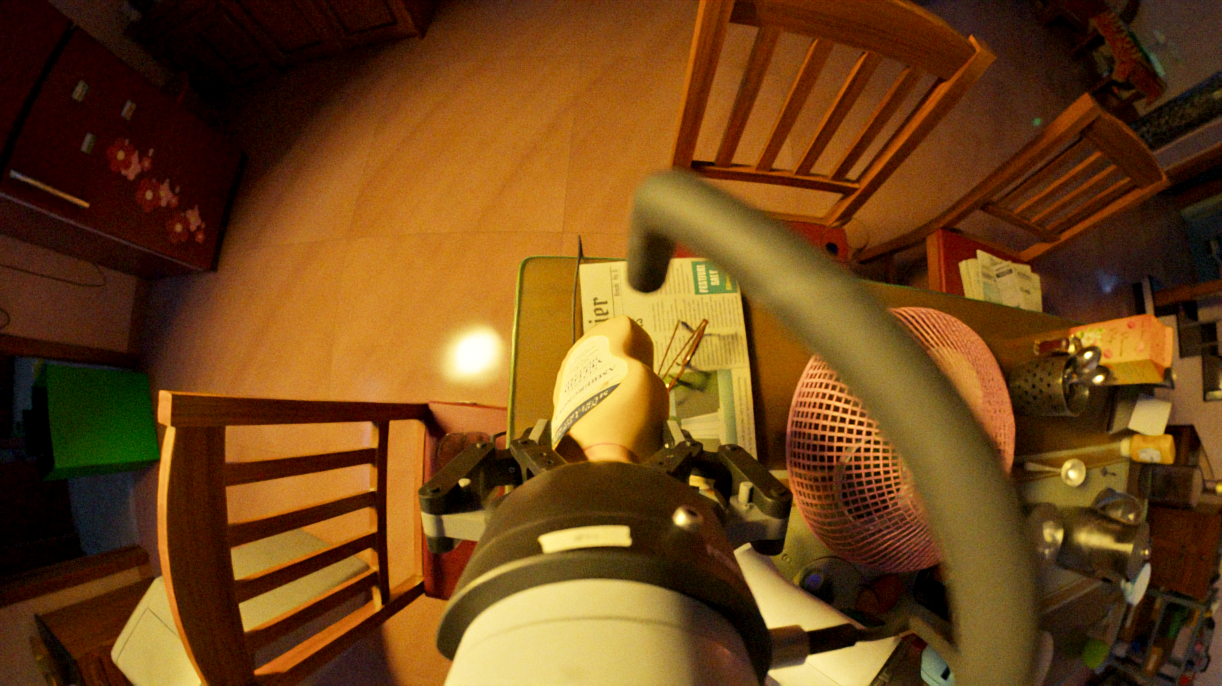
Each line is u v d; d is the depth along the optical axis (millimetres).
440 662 1178
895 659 176
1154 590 981
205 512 309
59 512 978
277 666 374
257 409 393
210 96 1260
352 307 1257
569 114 1331
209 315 1231
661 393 249
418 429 820
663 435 236
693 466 191
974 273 818
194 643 246
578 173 1314
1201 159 852
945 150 1389
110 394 938
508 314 1272
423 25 1305
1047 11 1444
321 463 521
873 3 327
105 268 929
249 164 1283
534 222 1296
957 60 373
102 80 416
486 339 1265
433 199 1292
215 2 731
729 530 138
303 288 1255
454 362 1256
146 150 725
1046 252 815
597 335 334
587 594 65
